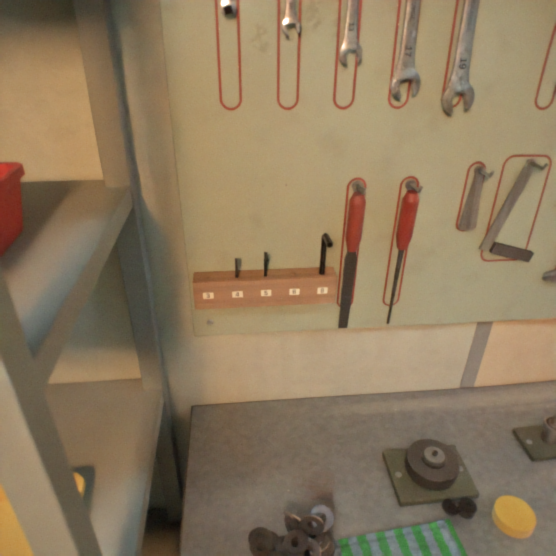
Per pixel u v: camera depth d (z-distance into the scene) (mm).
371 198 688
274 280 704
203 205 668
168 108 619
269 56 578
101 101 569
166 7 540
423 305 799
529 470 762
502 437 825
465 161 674
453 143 658
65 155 636
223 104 601
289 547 629
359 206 663
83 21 523
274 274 718
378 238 724
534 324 878
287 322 790
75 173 650
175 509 991
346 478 752
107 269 730
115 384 825
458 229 729
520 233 745
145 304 723
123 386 821
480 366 919
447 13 571
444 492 716
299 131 628
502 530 670
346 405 891
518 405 893
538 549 649
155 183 668
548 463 774
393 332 853
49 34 560
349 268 733
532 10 579
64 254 450
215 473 758
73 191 606
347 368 887
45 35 560
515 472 759
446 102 607
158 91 607
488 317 827
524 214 728
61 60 576
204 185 653
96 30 529
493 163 679
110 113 577
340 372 891
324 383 901
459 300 801
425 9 567
